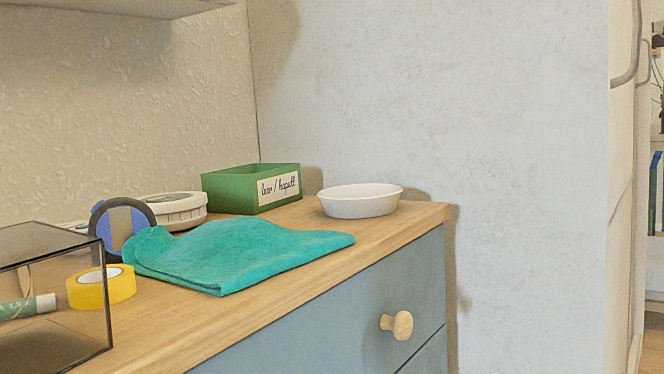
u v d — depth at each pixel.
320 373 0.488
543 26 0.663
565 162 0.676
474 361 0.799
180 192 0.723
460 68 0.735
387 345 0.601
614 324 0.959
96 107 0.704
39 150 0.641
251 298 0.409
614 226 0.881
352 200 0.654
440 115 0.764
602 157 0.649
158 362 0.324
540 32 0.666
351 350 0.534
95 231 0.519
